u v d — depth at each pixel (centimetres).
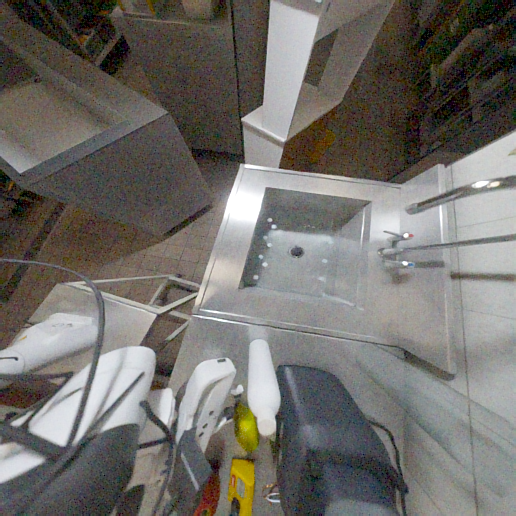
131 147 59.8
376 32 58.8
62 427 10.8
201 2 67.4
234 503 29.1
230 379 24.3
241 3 63.7
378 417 35.4
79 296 47.7
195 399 20.5
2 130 78.5
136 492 14.4
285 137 74.9
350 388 36.7
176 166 79.9
